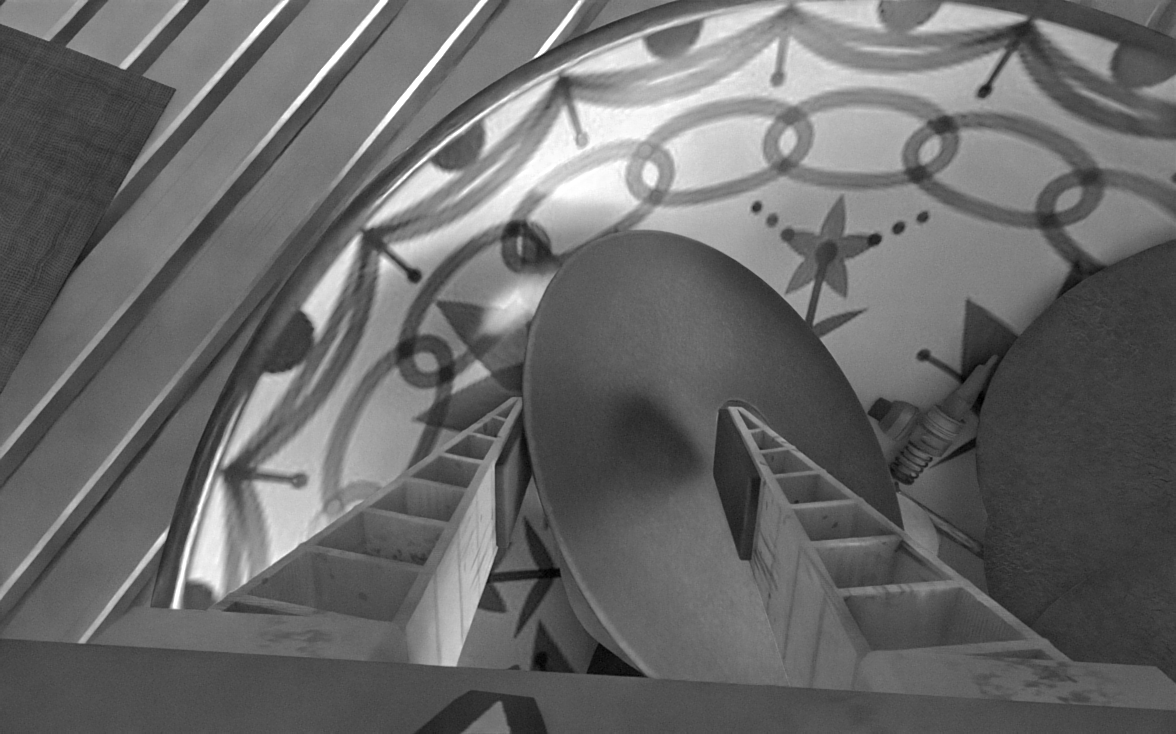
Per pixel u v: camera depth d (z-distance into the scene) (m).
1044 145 0.156
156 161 0.245
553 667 0.176
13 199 0.235
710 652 0.107
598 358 0.124
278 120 0.244
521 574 0.176
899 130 0.161
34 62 0.245
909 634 0.066
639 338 0.135
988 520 0.174
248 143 0.242
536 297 0.164
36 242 0.233
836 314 0.192
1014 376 0.171
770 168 0.167
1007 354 0.172
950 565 0.198
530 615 0.176
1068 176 0.159
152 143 0.241
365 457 0.144
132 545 0.215
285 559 0.066
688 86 0.148
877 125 0.160
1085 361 0.161
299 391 0.129
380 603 0.067
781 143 0.163
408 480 0.086
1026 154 0.159
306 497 0.134
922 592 0.065
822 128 0.161
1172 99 0.141
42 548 0.216
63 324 0.228
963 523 0.197
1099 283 0.160
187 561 0.114
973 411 0.192
